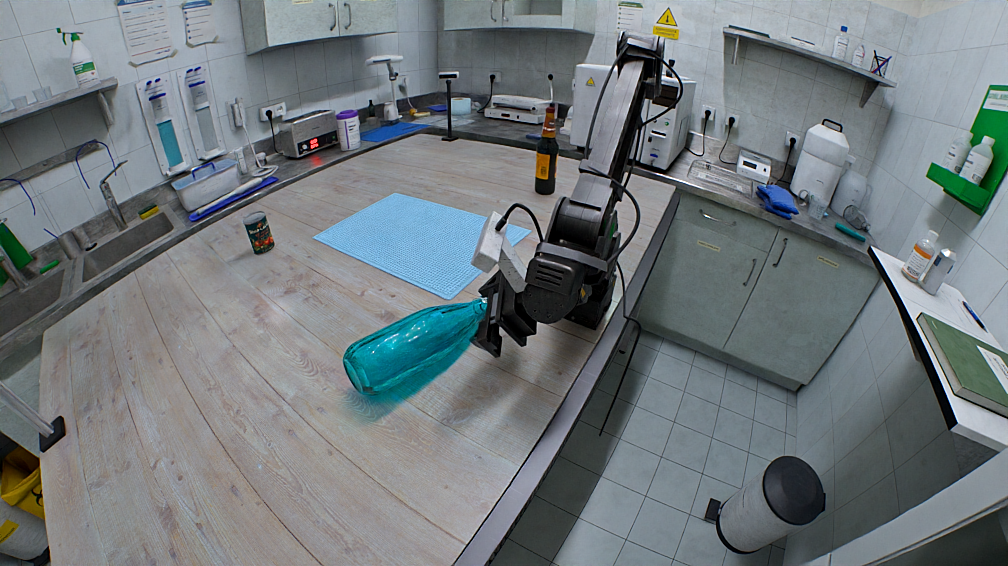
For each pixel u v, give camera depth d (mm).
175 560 253
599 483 1265
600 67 1277
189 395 457
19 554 450
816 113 1340
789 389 1595
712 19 1386
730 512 1019
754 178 1507
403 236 885
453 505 392
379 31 1572
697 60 1562
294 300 678
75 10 517
